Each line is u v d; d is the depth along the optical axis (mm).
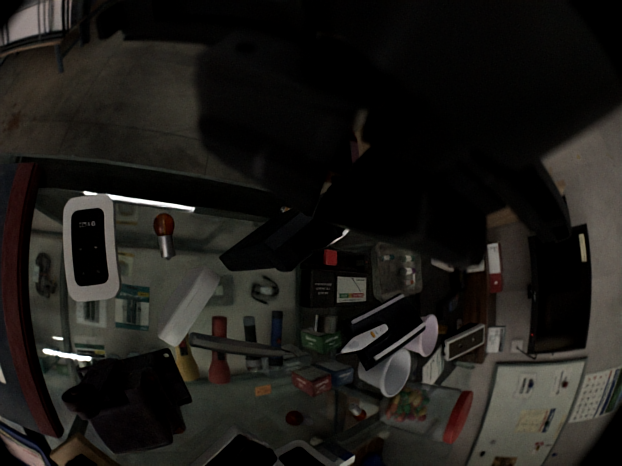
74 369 248
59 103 611
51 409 73
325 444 296
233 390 1012
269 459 175
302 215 159
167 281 610
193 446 782
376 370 289
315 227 158
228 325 694
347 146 1264
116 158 863
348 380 521
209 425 878
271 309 793
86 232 148
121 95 873
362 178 77
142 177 208
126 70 880
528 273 630
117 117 864
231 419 955
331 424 1308
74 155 711
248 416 1013
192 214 1077
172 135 1057
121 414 88
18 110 386
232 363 671
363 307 610
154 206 229
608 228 252
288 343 802
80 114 717
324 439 1247
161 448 676
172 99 1068
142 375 126
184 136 1097
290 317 830
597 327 238
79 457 60
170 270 621
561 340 334
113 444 72
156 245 606
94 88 757
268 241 141
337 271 297
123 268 519
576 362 283
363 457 886
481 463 449
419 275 445
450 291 597
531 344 443
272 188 56
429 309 493
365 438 324
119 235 540
